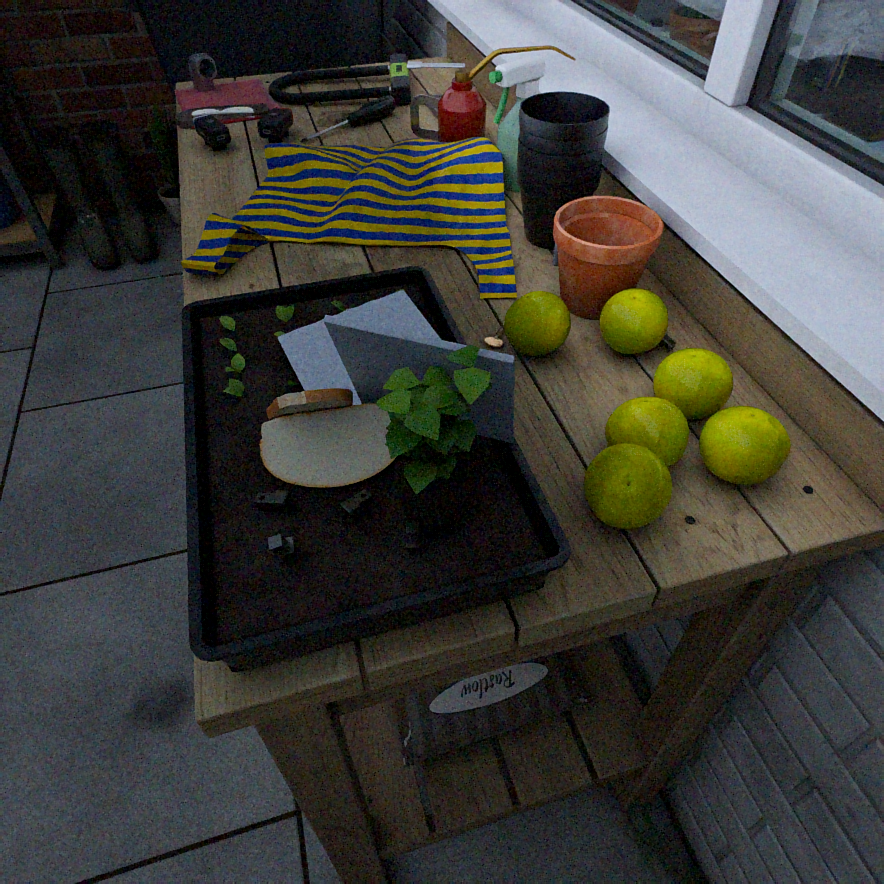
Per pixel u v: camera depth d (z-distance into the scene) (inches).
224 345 23.77
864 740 25.46
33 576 57.21
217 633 16.35
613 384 25.26
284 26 53.79
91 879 41.87
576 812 43.99
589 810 44.07
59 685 50.46
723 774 36.23
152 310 84.80
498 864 42.00
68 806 44.68
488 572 17.46
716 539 20.20
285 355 23.95
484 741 38.81
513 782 37.30
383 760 38.14
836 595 25.16
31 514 61.91
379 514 18.83
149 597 55.60
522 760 38.07
